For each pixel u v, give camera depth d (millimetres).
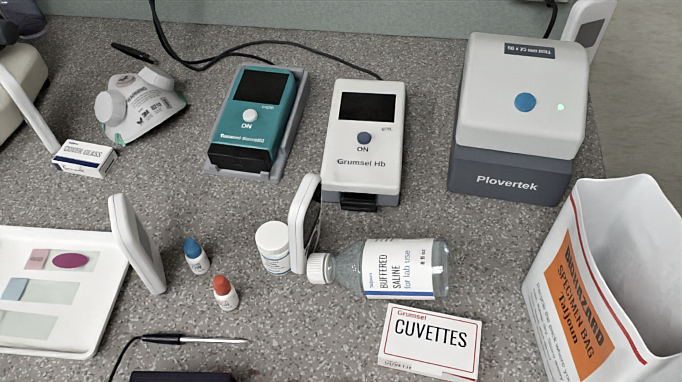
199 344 494
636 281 405
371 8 730
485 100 523
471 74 533
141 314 515
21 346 497
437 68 714
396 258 468
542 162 529
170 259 551
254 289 526
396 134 584
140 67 740
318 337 493
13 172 632
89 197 605
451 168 553
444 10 715
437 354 455
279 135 615
